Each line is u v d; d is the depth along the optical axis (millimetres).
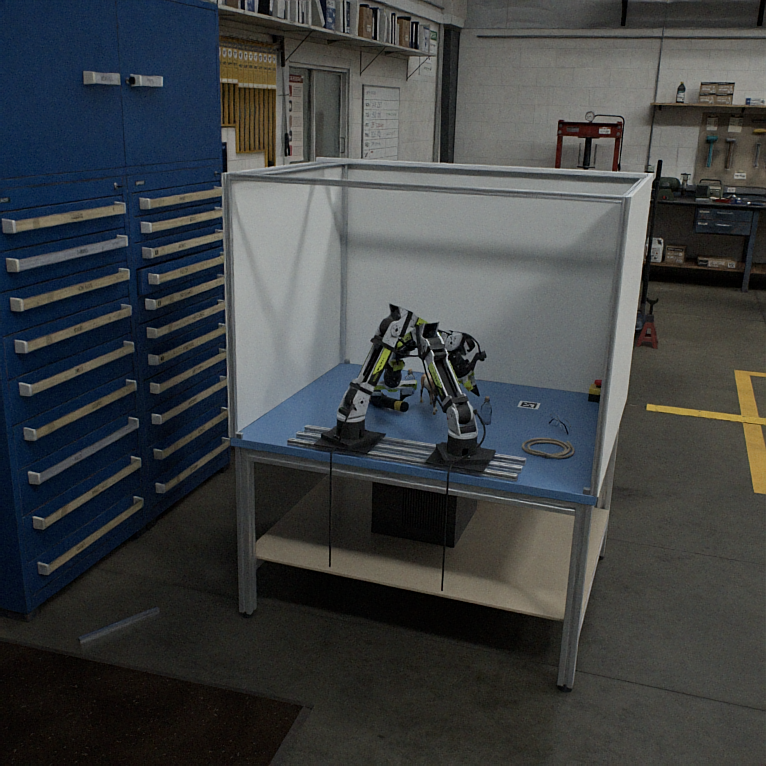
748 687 2898
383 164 3282
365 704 2763
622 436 5098
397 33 7510
